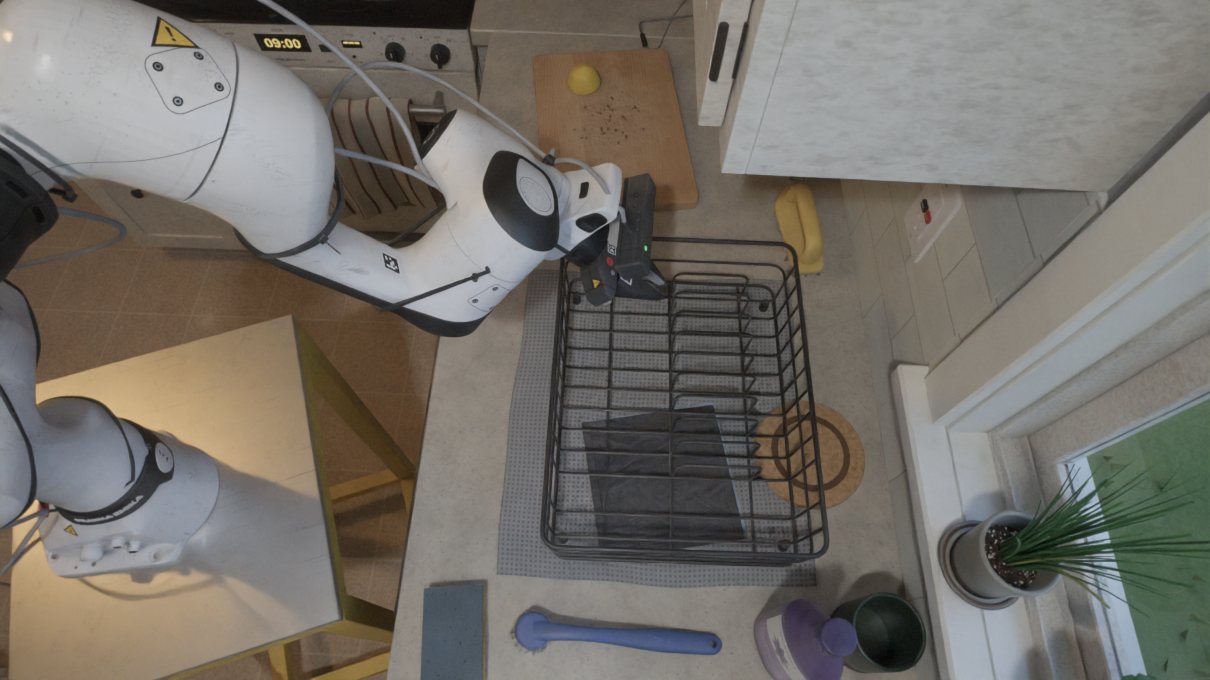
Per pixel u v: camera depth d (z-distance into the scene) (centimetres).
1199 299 48.5
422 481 88.0
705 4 49.2
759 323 99.7
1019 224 62.6
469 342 97.3
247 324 199.8
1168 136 46.5
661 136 113.2
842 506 87.9
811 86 44.1
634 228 71.1
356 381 192.4
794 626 65.8
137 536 79.8
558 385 86.4
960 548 65.8
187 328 198.7
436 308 62.5
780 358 94.5
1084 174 50.5
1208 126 41.3
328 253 53.2
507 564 83.3
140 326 198.6
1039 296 57.8
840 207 110.2
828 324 100.2
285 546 85.4
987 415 71.2
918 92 44.2
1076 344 56.2
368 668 146.8
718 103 49.0
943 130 47.1
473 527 85.5
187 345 97.9
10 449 55.4
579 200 68.4
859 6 38.7
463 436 90.9
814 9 39.0
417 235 188.3
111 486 71.7
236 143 40.0
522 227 57.9
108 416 71.7
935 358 77.9
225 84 39.0
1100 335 54.6
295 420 93.1
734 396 83.7
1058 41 40.2
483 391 94.0
